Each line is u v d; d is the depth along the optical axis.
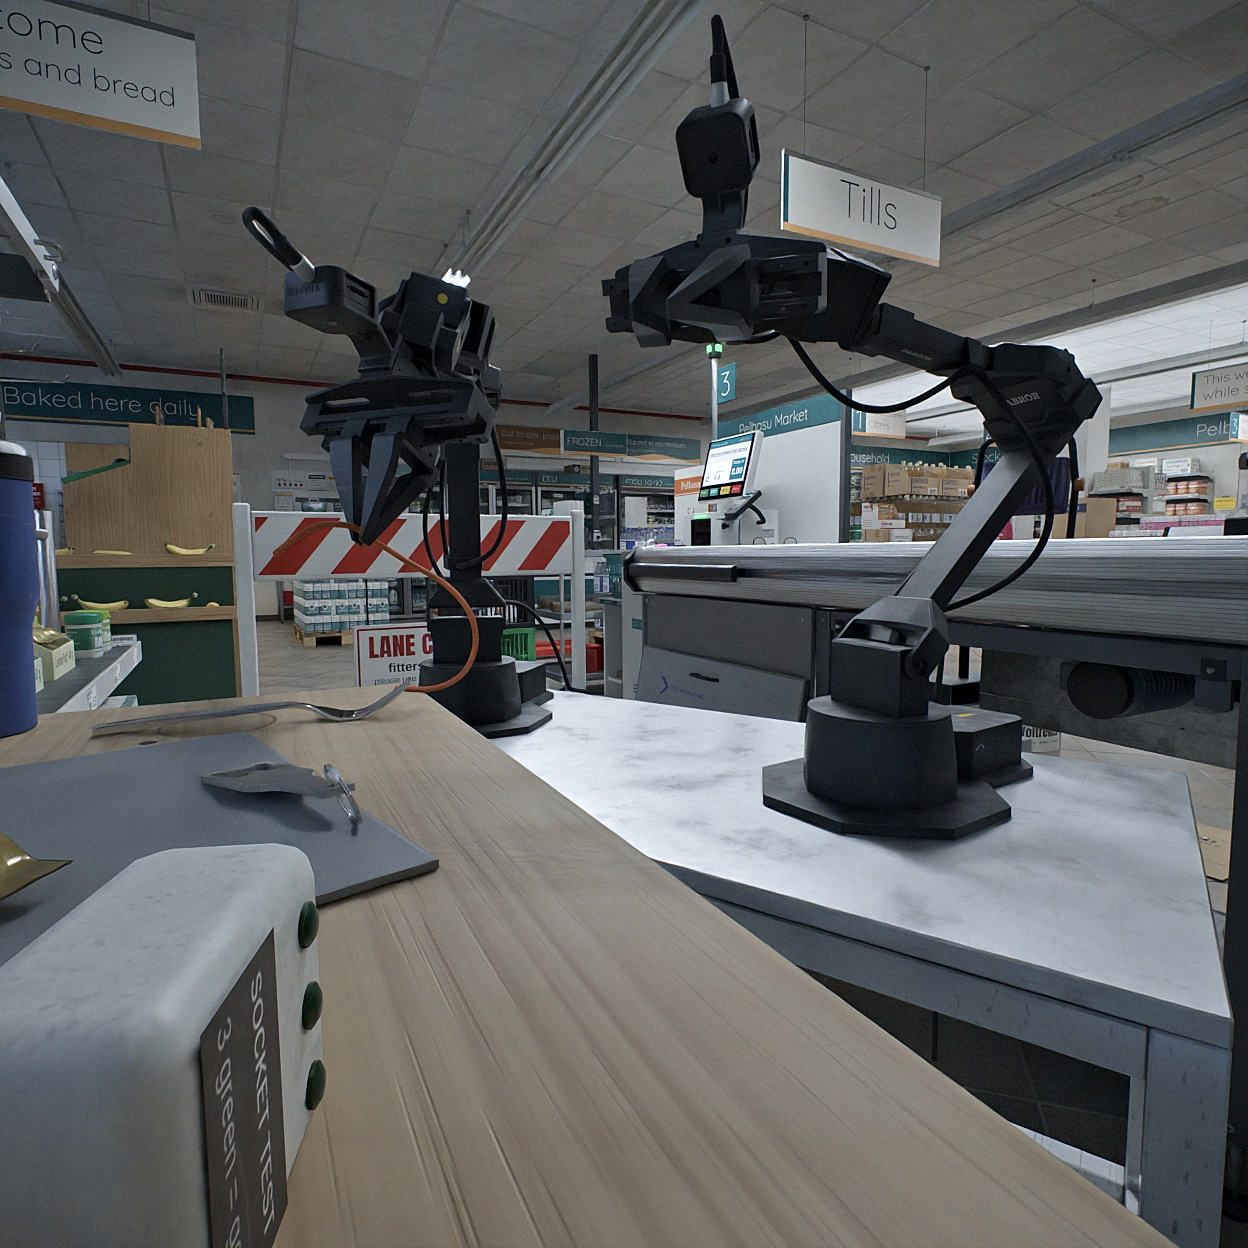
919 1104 0.142
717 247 0.493
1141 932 0.431
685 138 0.479
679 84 3.674
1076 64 3.547
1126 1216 0.118
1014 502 0.689
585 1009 0.173
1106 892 0.481
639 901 0.226
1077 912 0.455
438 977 0.186
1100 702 1.184
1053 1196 0.122
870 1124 0.138
